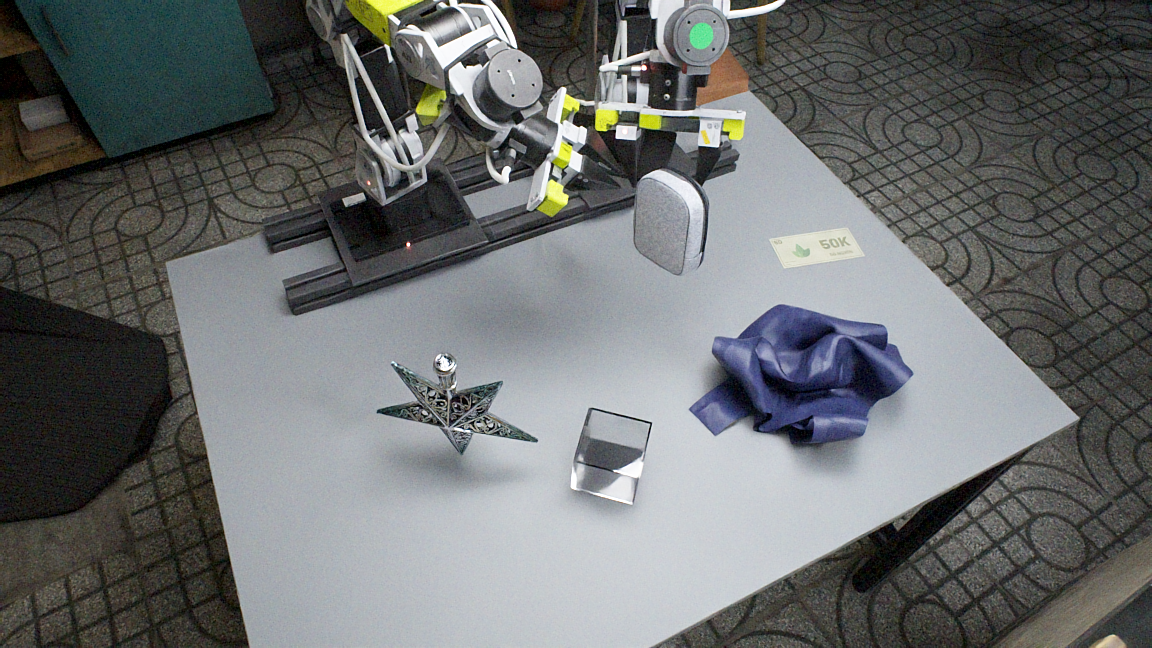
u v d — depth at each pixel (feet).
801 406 3.219
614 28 3.308
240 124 8.030
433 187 3.807
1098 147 8.363
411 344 3.436
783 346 3.410
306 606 2.721
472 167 4.009
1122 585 3.076
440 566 2.825
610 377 3.365
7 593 5.068
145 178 7.537
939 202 7.729
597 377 3.363
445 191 3.793
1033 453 5.991
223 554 5.278
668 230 2.831
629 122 2.804
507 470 3.073
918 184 7.886
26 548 5.255
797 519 2.988
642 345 3.478
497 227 3.721
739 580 2.833
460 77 2.366
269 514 2.925
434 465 3.075
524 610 2.739
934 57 9.323
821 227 3.987
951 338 3.566
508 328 3.511
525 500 2.997
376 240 3.574
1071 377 6.453
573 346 3.461
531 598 2.765
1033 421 3.303
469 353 3.417
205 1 6.790
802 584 5.292
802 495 3.051
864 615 5.177
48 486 5.467
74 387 5.969
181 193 7.426
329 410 3.213
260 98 7.729
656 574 2.835
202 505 5.489
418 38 2.337
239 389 3.261
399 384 3.304
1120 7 10.205
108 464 5.592
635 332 3.522
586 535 2.918
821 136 8.311
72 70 6.641
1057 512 5.691
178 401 6.007
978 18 9.910
